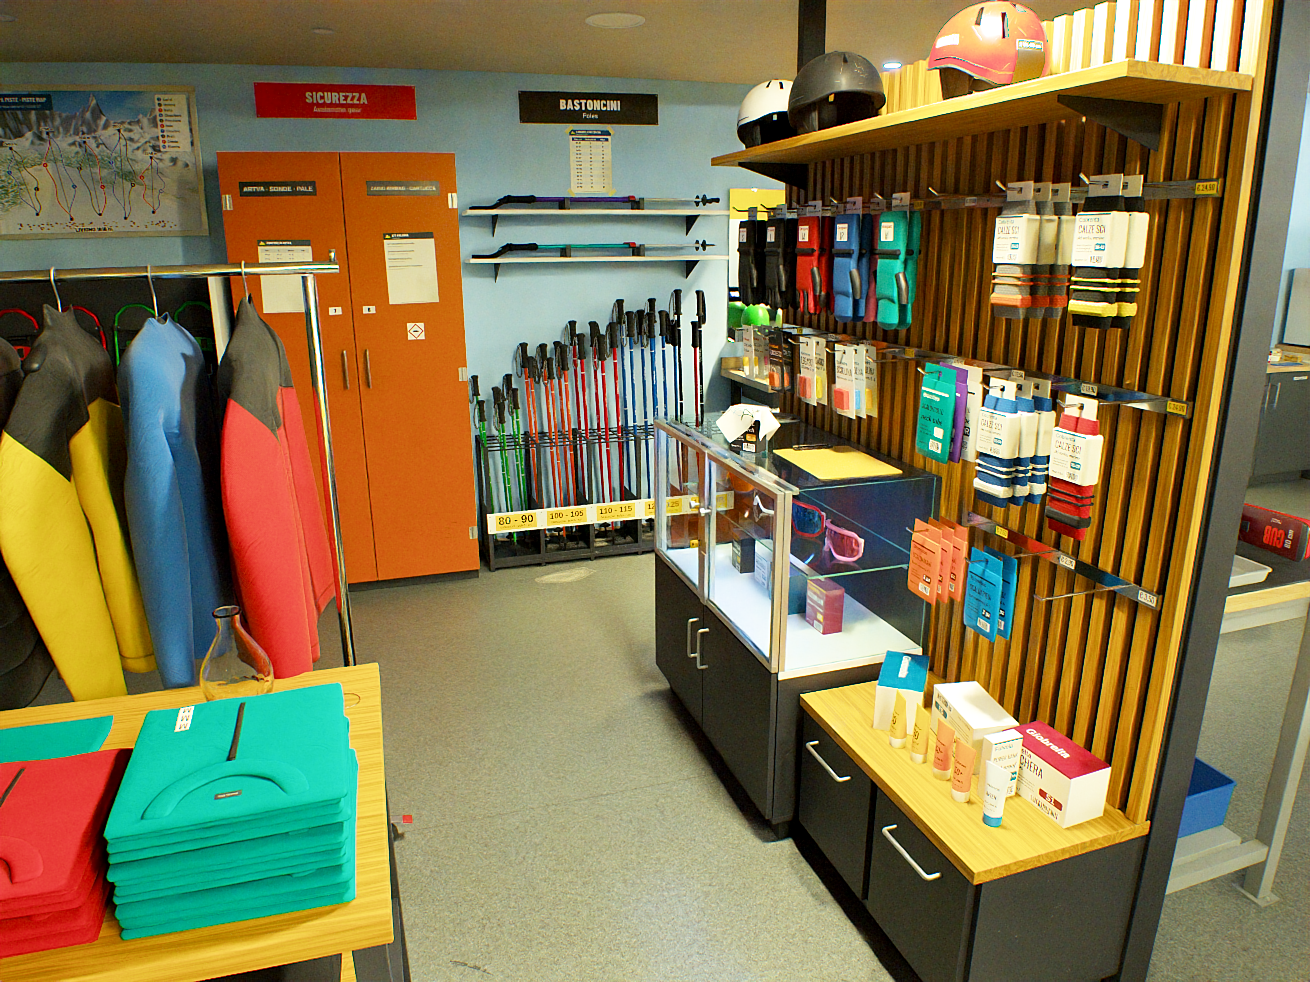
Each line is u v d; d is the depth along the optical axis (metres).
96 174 3.664
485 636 3.623
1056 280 1.631
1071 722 1.859
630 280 4.526
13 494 1.483
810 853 2.308
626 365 4.638
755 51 3.678
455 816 2.468
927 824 1.705
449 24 3.169
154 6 2.784
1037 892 1.644
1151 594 1.594
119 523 1.591
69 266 3.727
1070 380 1.742
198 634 1.664
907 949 1.821
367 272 3.704
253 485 1.509
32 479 1.498
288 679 1.581
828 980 1.895
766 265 2.620
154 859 0.961
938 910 1.698
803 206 2.352
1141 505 1.614
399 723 2.957
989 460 1.733
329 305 3.691
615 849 2.331
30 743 1.351
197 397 1.765
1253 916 2.032
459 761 2.737
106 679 1.628
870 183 2.397
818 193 2.665
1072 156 1.690
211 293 3.453
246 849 0.983
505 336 4.403
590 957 1.966
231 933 0.981
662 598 3.028
